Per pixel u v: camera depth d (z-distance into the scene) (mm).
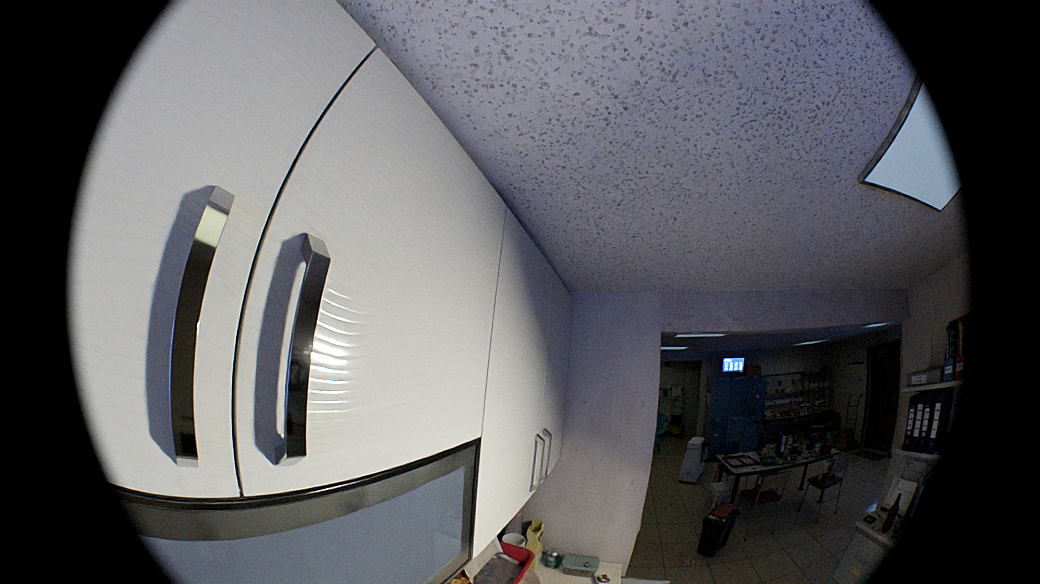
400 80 279
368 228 266
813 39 91
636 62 259
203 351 103
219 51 60
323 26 149
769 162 345
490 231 542
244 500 100
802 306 903
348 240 242
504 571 764
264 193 151
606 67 278
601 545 954
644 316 1230
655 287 1178
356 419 239
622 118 362
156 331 64
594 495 1063
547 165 504
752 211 504
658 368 1141
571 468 1146
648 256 859
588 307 1345
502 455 576
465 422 440
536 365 817
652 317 1214
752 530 1494
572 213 671
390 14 200
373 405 264
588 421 1189
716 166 409
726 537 1478
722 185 454
